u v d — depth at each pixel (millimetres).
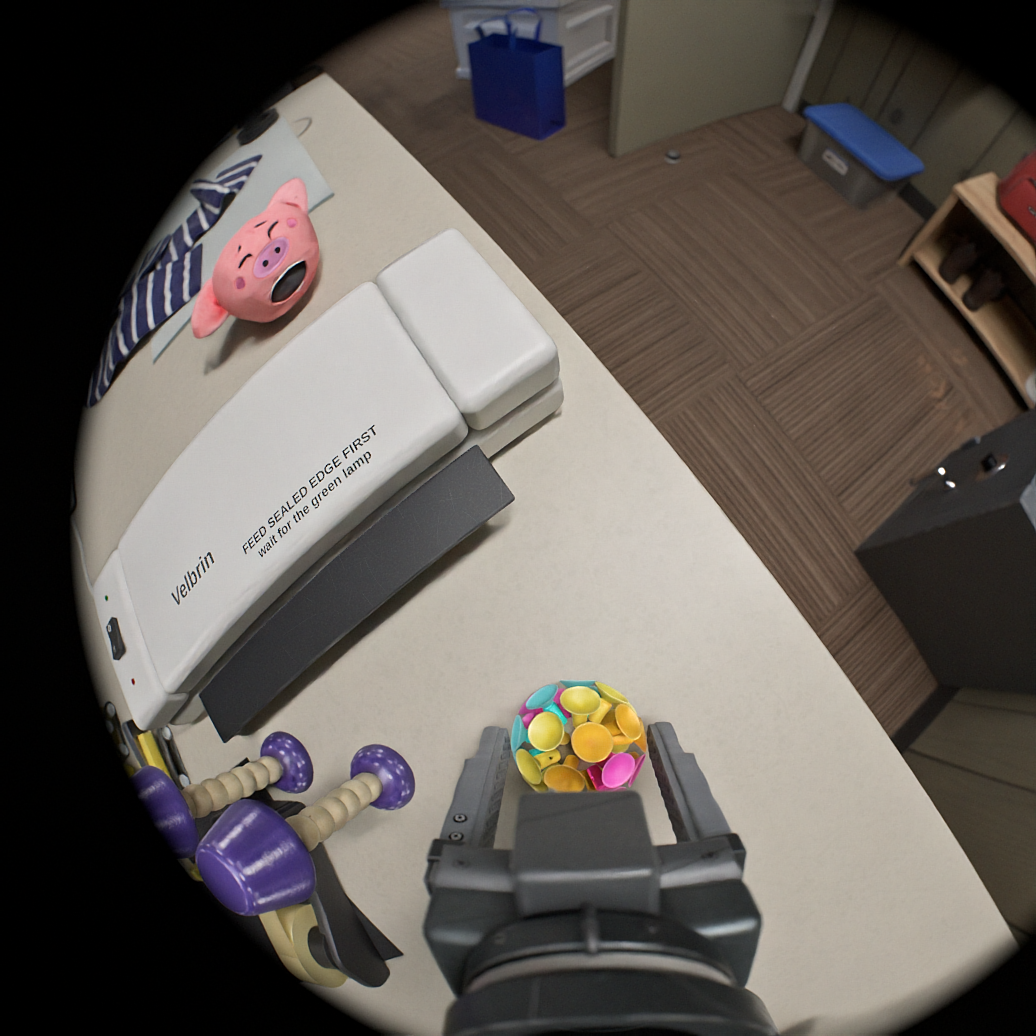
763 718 275
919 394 1329
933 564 941
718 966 79
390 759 245
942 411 1328
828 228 1415
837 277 1377
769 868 259
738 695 276
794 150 1485
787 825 264
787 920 252
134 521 189
